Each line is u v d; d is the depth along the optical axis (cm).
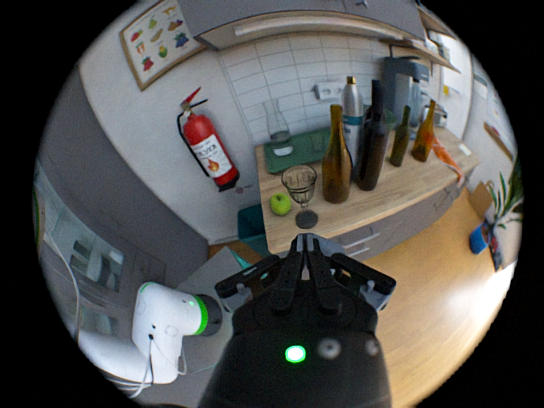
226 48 38.5
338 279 11.1
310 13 16.3
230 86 53.2
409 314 65.9
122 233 53.7
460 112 66.5
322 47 42.3
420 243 97.2
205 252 134.9
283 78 54.3
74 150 20.3
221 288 8.8
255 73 50.7
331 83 54.6
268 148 74.5
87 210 31.6
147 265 65.0
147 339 14.0
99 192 41.1
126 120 46.0
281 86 57.3
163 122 56.8
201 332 29.1
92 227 33.4
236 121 67.9
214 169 68.8
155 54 27.8
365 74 52.2
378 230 55.5
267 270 11.1
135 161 66.1
